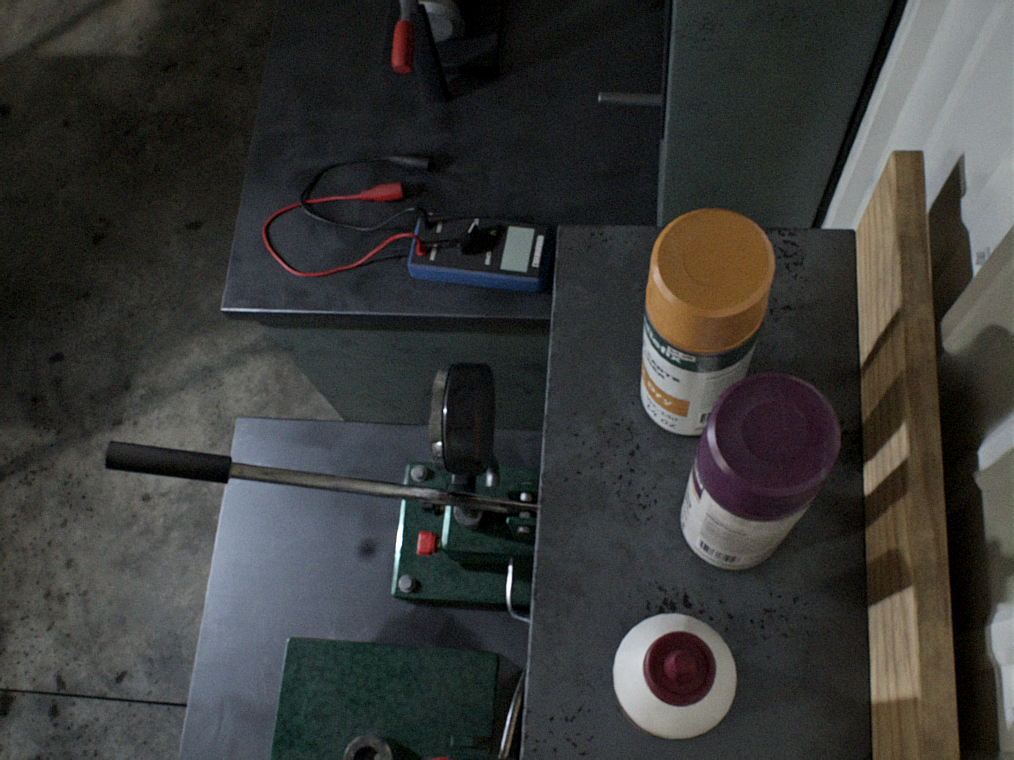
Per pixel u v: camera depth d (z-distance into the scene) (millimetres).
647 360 597
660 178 1113
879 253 632
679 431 665
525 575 1156
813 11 712
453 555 1118
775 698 613
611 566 651
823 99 807
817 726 605
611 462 674
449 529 1105
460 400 920
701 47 759
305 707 928
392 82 1428
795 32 735
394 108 1413
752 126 849
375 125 1408
